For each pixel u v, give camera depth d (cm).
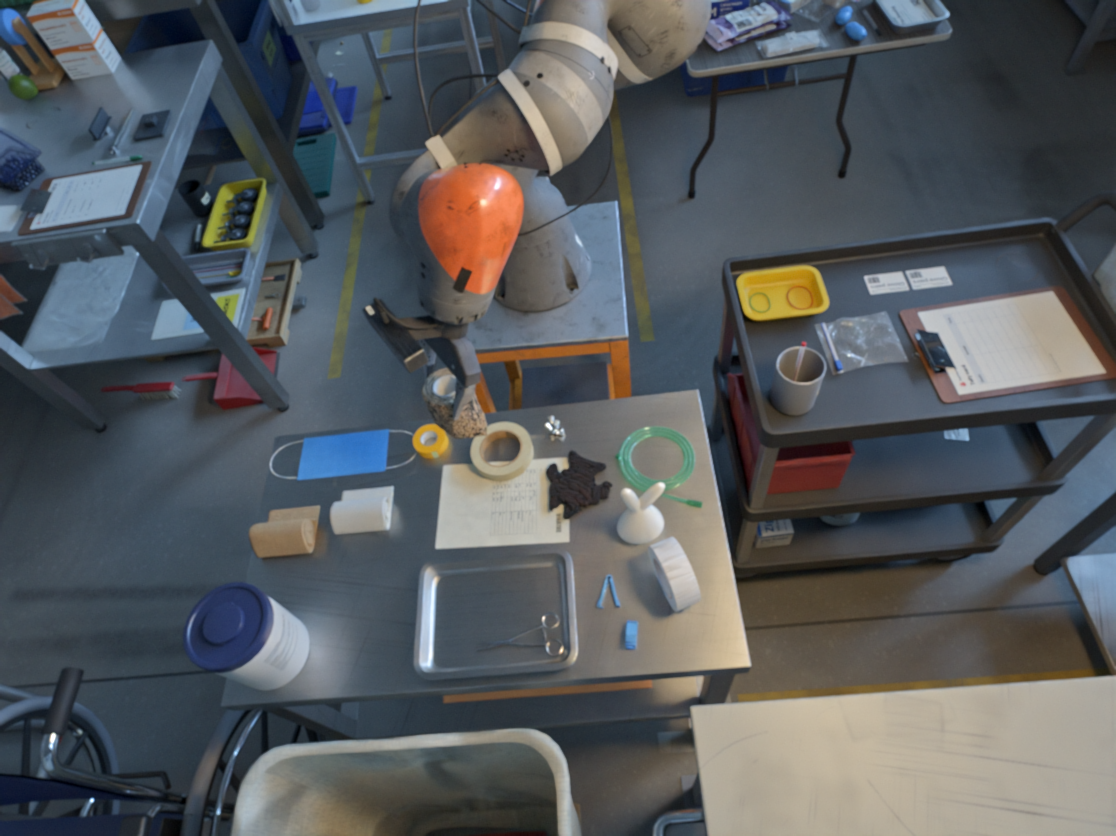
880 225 265.7
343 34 249.5
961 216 262.7
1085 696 98.2
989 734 97.3
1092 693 98.3
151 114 204.8
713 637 109.2
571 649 108.2
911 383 132.1
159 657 211.6
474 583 118.9
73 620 222.1
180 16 283.3
